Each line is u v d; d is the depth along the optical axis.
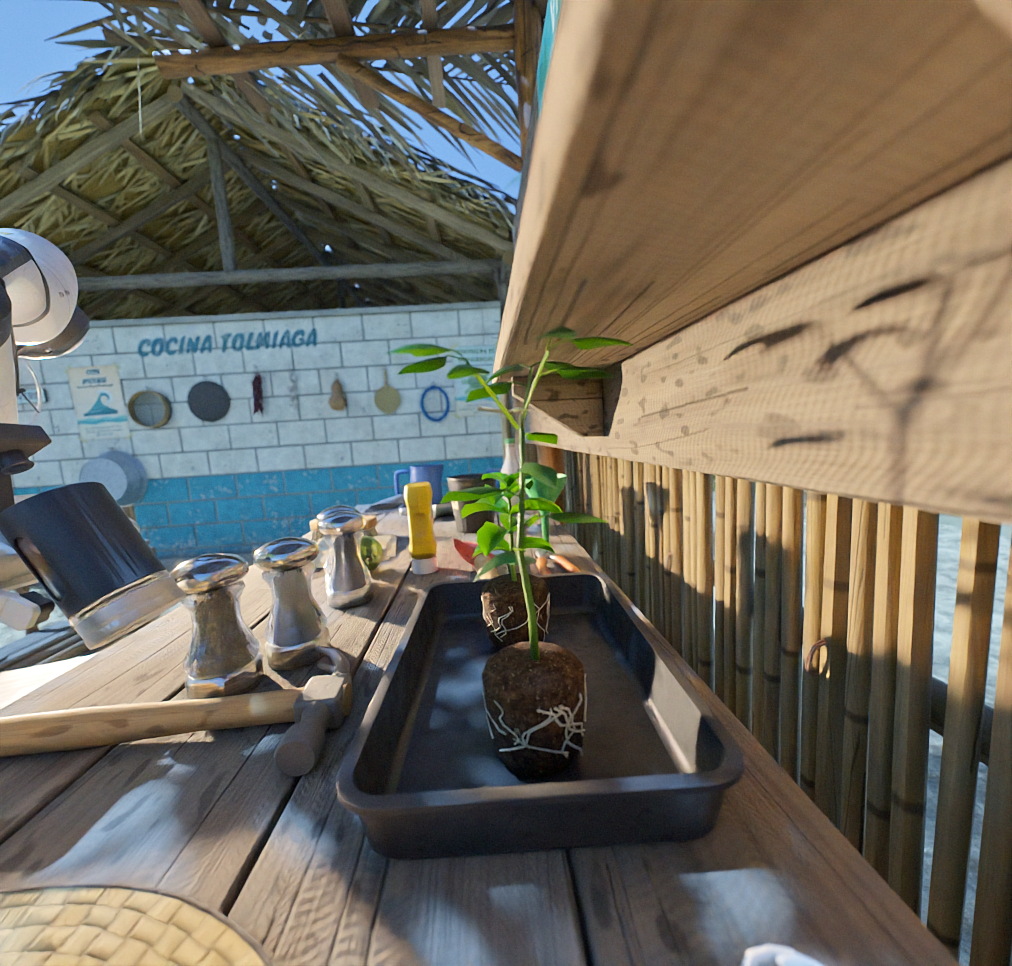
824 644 0.396
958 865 0.295
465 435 3.700
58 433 3.518
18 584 0.309
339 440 3.647
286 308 6.511
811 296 0.193
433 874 0.212
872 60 0.083
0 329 0.349
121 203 3.694
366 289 7.321
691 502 0.620
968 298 0.132
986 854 0.272
